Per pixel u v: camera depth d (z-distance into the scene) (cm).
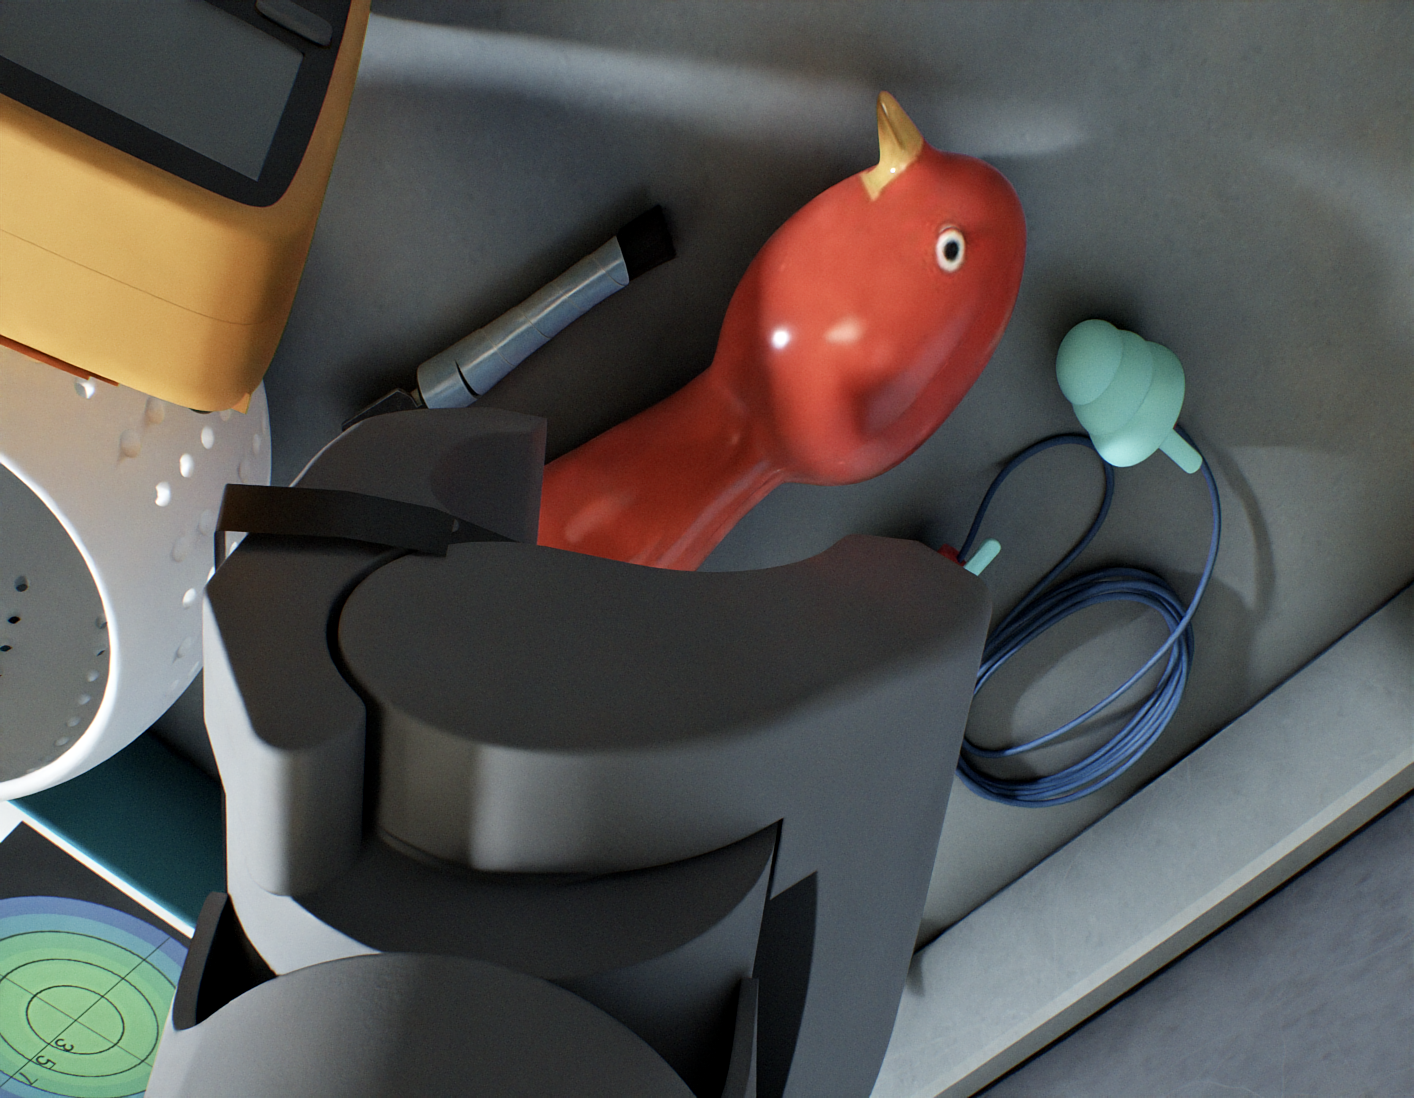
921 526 35.4
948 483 34.7
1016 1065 43.8
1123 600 38.2
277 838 10.6
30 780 23.1
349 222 27.9
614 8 26.2
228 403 14.7
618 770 11.3
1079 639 38.9
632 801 11.6
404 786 11.3
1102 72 28.6
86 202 12.8
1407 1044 35.0
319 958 10.8
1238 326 33.2
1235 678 41.0
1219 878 39.5
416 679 11.6
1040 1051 43.4
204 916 11.8
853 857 14.7
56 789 30.7
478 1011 9.5
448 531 14.6
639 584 14.4
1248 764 40.7
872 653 14.0
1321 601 39.6
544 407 31.3
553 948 10.9
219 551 13.7
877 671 13.8
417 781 11.3
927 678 14.8
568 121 27.4
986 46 27.9
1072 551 36.7
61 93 13.1
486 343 29.0
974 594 18.2
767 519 34.4
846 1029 16.4
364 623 12.3
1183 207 30.9
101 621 29.2
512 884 11.5
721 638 13.6
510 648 12.5
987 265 25.8
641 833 11.7
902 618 15.3
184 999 10.8
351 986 9.6
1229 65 28.9
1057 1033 42.2
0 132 12.2
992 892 45.6
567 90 27.0
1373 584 39.6
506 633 12.7
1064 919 42.8
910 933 18.3
